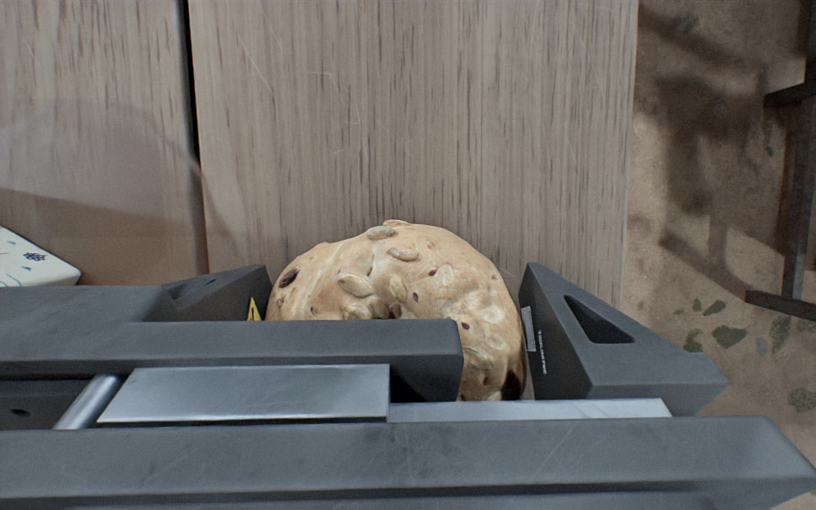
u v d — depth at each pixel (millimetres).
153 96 113
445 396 58
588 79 116
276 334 53
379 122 116
